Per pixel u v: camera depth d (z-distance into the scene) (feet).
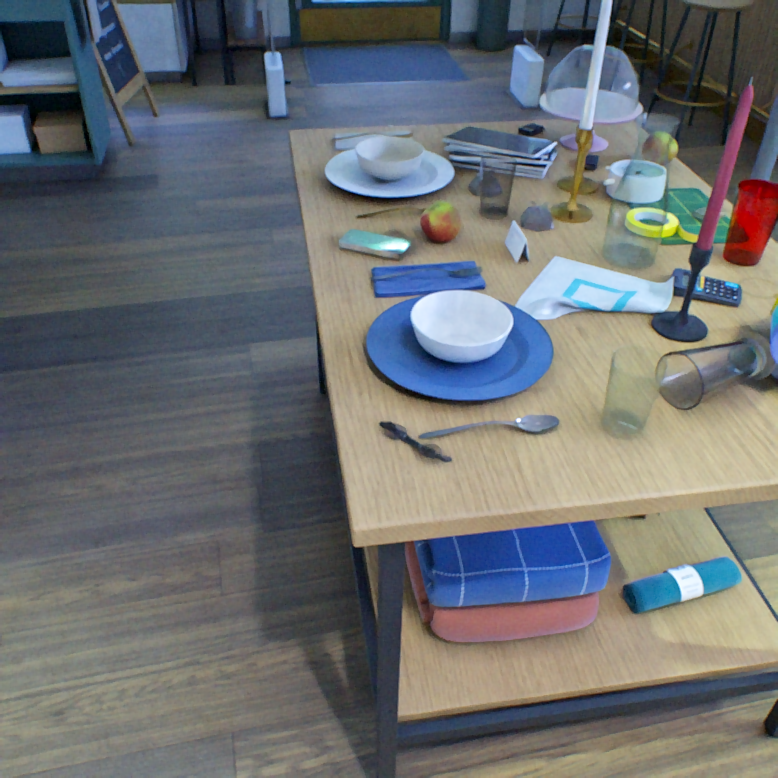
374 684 4.363
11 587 5.639
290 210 10.658
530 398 3.472
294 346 8.098
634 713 4.948
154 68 14.737
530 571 4.130
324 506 6.318
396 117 13.686
